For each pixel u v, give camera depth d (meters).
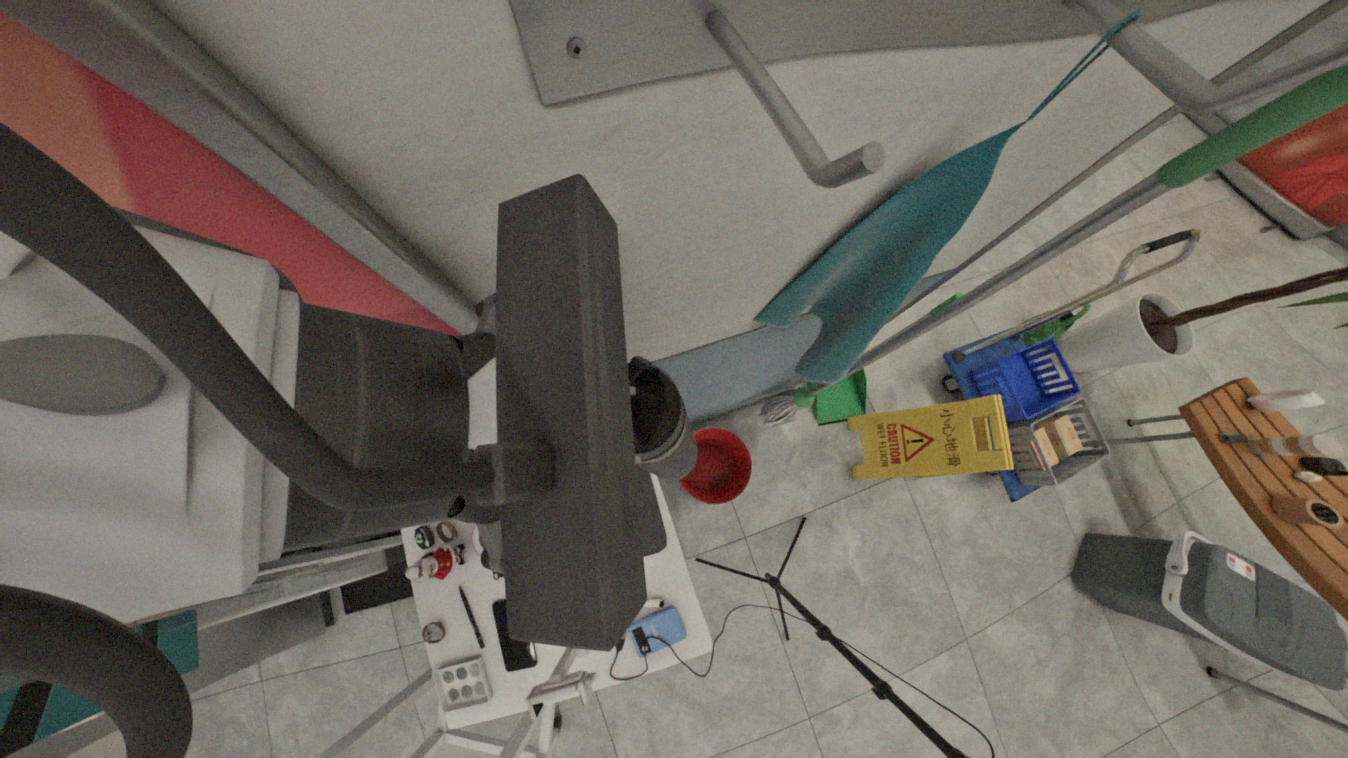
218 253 0.061
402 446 0.086
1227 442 1.016
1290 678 1.200
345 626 1.273
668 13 0.113
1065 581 1.311
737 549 1.368
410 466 0.088
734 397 1.139
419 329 0.107
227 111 0.082
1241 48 0.218
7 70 0.072
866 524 1.389
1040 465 1.192
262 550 0.066
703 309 0.397
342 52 0.091
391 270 0.169
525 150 0.152
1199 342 1.609
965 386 1.362
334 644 1.253
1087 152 0.297
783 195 0.245
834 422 1.493
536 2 0.097
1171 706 1.171
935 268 0.526
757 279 0.367
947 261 0.510
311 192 0.115
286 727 1.160
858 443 1.471
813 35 0.134
